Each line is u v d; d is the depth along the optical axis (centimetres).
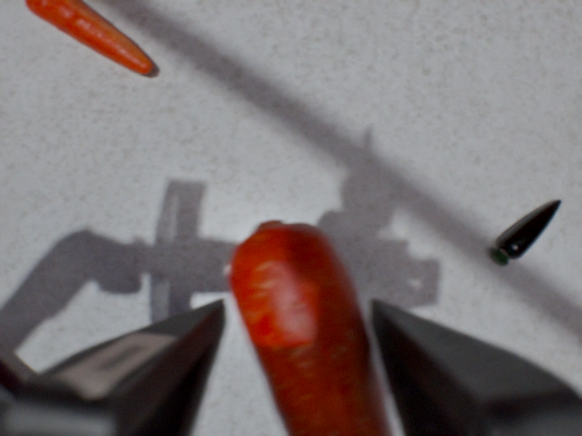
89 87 39.9
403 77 38.5
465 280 37.3
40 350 38.9
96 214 39.3
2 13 40.9
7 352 39.1
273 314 12.0
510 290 37.1
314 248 12.6
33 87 40.3
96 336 38.7
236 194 38.7
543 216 35.4
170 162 39.1
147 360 8.6
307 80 38.9
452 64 38.3
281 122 38.8
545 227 35.4
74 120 39.9
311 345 11.9
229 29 39.5
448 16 38.5
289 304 12.0
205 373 12.0
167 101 39.5
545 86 37.8
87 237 39.2
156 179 39.1
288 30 39.2
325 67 38.9
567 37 37.9
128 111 39.6
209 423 37.8
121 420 7.1
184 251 38.7
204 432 37.8
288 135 38.7
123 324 38.6
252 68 39.2
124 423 7.2
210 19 39.7
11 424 6.6
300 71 39.0
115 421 6.8
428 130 38.1
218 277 38.4
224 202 38.7
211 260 38.5
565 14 38.0
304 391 11.9
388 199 38.0
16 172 39.9
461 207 37.6
